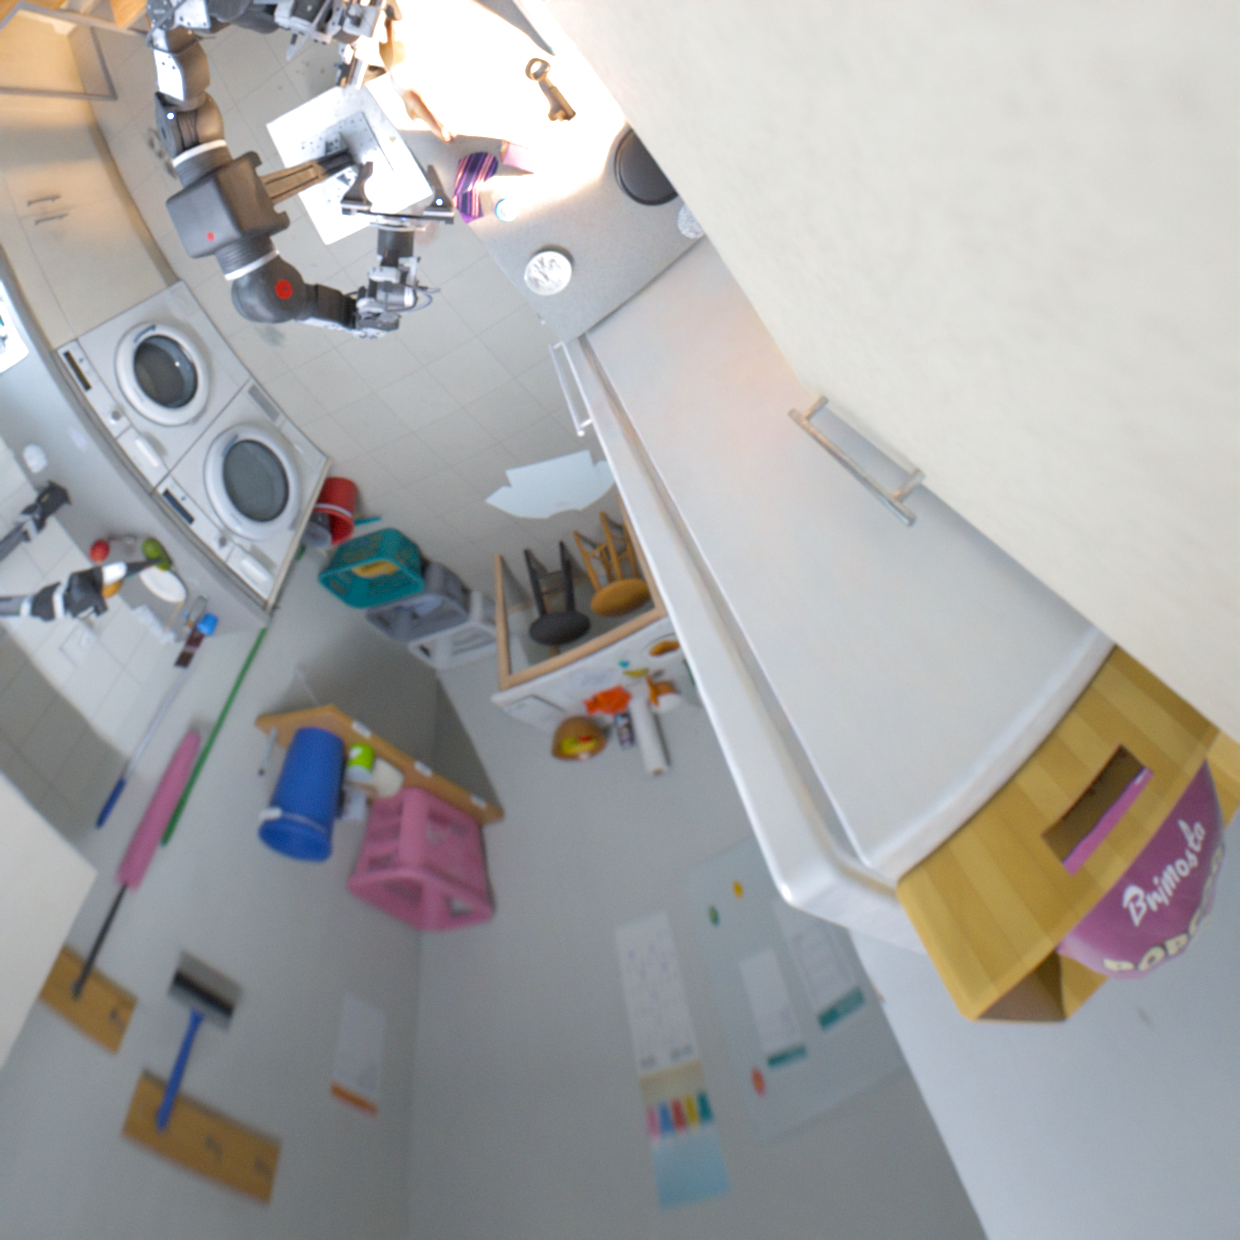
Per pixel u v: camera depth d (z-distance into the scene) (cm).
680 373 51.6
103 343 99.4
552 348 86.7
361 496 140.1
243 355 155.4
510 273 80.4
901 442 15.5
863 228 13.4
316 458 139.0
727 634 14.1
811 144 14.8
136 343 109.6
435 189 59.9
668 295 72.9
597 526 133.9
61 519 59.5
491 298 161.6
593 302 78.8
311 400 151.6
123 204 160.5
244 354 155.5
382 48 63.4
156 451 84.4
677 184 35.4
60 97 139.1
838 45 11.0
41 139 127.8
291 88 178.0
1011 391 6.5
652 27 23.0
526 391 152.8
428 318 160.2
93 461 66.3
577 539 128.0
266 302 50.5
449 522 136.7
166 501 71.9
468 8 90.0
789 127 15.8
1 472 56.8
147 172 171.0
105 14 185.3
